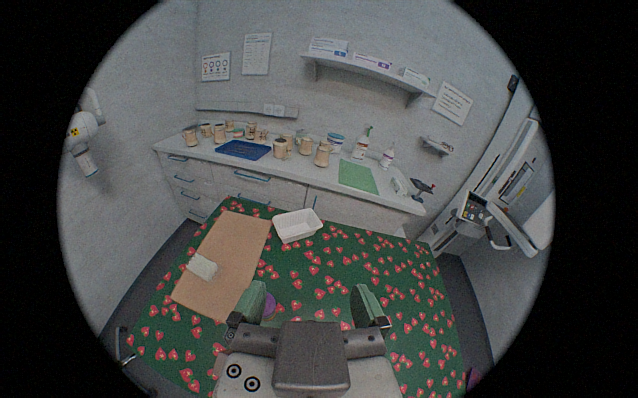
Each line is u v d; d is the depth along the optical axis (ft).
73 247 0.839
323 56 1.832
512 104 1.223
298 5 1.564
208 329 0.973
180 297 1.098
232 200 2.353
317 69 2.356
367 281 1.661
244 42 2.169
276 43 2.177
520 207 2.357
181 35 1.667
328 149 2.424
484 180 2.251
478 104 1.796
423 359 0.888
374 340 0.213
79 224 0.993
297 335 0.182
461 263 4.630
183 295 1.125
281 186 2.471
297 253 1.842
